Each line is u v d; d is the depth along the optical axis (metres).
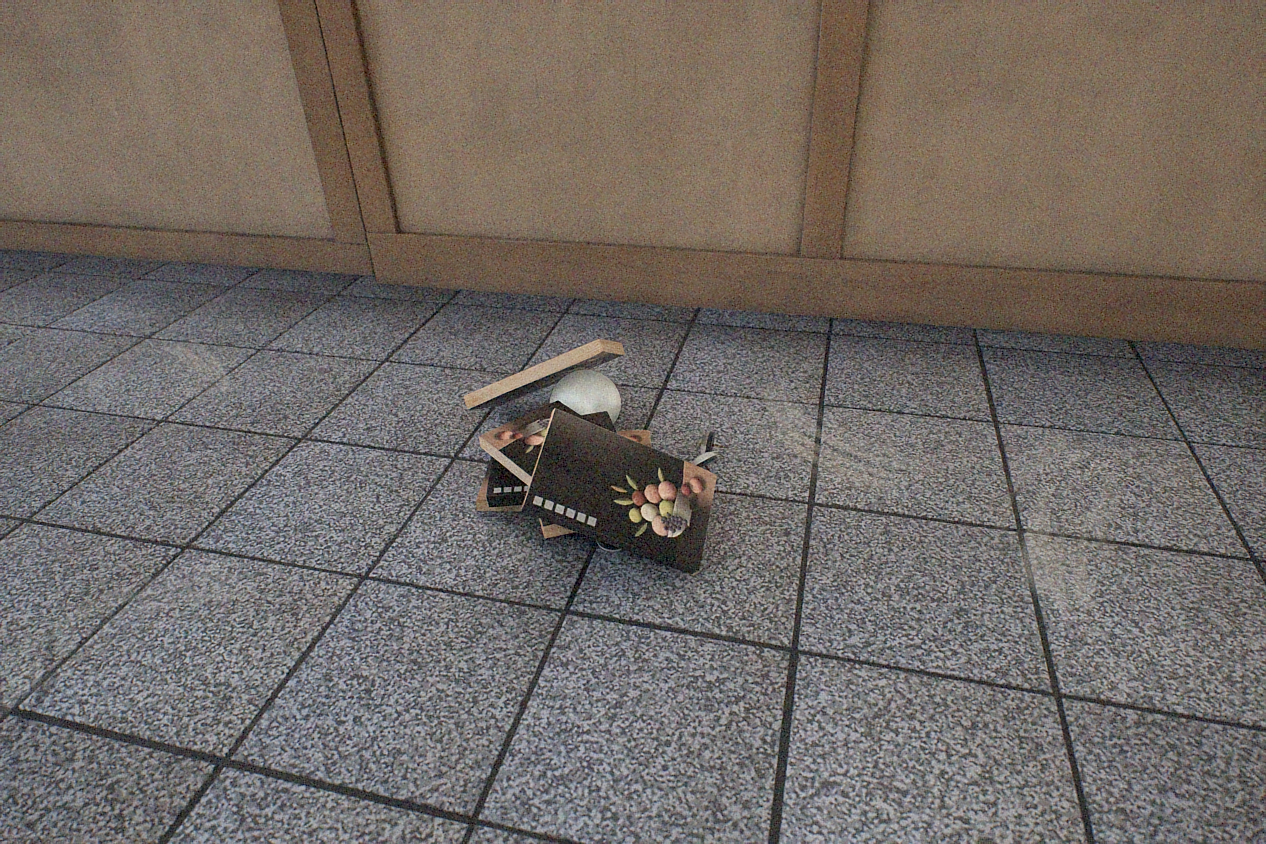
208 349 1.196
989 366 1.074
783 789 0.573
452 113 1.207
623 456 0.764
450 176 1.263
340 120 1.278
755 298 1.230
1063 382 1.033
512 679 0.660
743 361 1.109
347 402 1.051
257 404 1.054
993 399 1.006
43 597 0.761
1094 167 1.031
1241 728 0.600
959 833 0.539
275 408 1.044
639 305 1.278
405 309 1.295
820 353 1.121
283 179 1.383
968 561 0.760
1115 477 0.861
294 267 1.453
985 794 0.562
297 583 0.765
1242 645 0.665
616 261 1.255
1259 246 1.032
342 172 1.326
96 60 1.350
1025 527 0.798
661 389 1.056
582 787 0.577
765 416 0.988
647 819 0.555
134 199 1.486
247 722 0.634
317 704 0.646
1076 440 0.922
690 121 1.127
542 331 1.210
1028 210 1.078
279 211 1.420
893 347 1.129
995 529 0.797
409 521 0.842
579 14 1.088
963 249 1.127
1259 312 1.061
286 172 1.374
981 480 0.865
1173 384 1.020
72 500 0.889
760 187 1.151
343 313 1.290
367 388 1.081
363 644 0.698
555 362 0.901
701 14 1.050
